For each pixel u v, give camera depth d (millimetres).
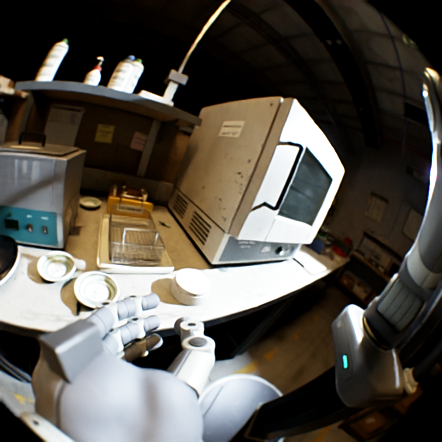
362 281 2617
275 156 381
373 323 228
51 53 167
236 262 586
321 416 185
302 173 800
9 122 280
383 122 1762
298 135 385
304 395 348
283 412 343
